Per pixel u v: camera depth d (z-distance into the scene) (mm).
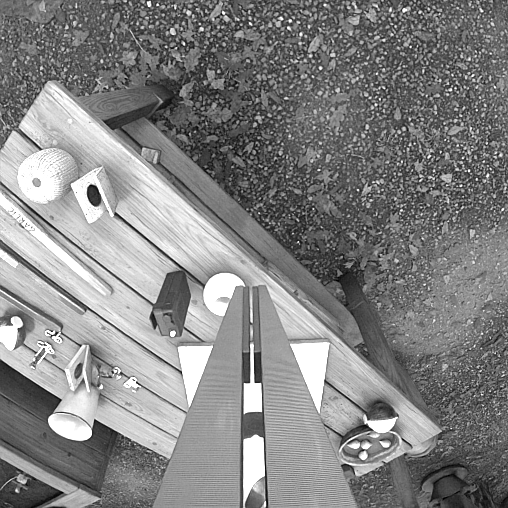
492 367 1954
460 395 2050
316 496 57
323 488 58
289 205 1432
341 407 800
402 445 897
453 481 2439
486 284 1648
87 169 520
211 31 1120
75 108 476
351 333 1669
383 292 1651
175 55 1145
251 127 1279
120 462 2310
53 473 1559
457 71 1178
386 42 1141
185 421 72
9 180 522
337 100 1231
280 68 1183
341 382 758
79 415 654
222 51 1143
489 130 1291
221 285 567
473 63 1161
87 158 512
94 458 1810
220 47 1146
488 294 1679
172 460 63
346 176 1378
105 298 635
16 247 580
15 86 1160
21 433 1581
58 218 557
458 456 2444
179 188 1116
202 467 62
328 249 1530
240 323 102
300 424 71
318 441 67
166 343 690
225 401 77
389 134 1302
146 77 1175
